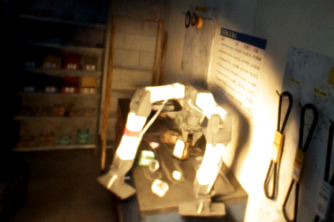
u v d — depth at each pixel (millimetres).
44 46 2960
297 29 1226
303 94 1126
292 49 1209
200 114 1398
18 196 2376
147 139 1883
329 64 1014
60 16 3001
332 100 989
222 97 1865
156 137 1922
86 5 3318
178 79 2834
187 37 2613
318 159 1028
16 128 3121
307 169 1075
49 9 3177
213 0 2137
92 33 3403
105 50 3208
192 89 1500
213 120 1157
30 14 2895
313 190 1039
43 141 3163
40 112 3096
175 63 2980
